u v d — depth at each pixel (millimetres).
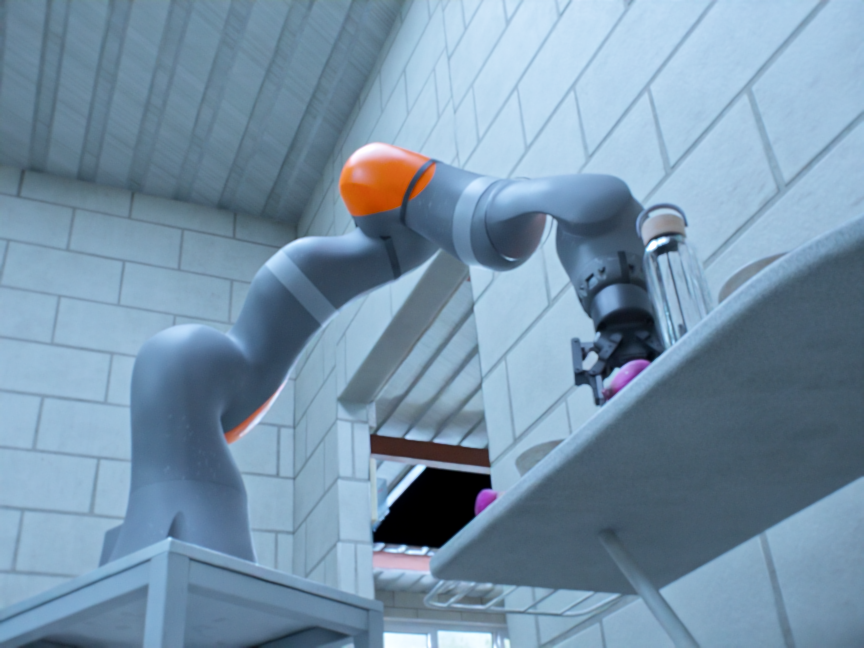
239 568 1198
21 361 3718
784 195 1507
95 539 3477
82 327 3889
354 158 1514
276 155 4194
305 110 3993
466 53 2889
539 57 2412
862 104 1385
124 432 3728
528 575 1403
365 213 1517
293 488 3877
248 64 3765
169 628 1085
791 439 1072
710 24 1761
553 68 2329
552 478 1124
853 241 781
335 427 3497
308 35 3666
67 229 4099
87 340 3868
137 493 1390
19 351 3736
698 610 1532
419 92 3237
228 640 1439
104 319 3945
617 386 1080
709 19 1766
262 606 1220
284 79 3842
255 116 4026
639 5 2005
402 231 1538
